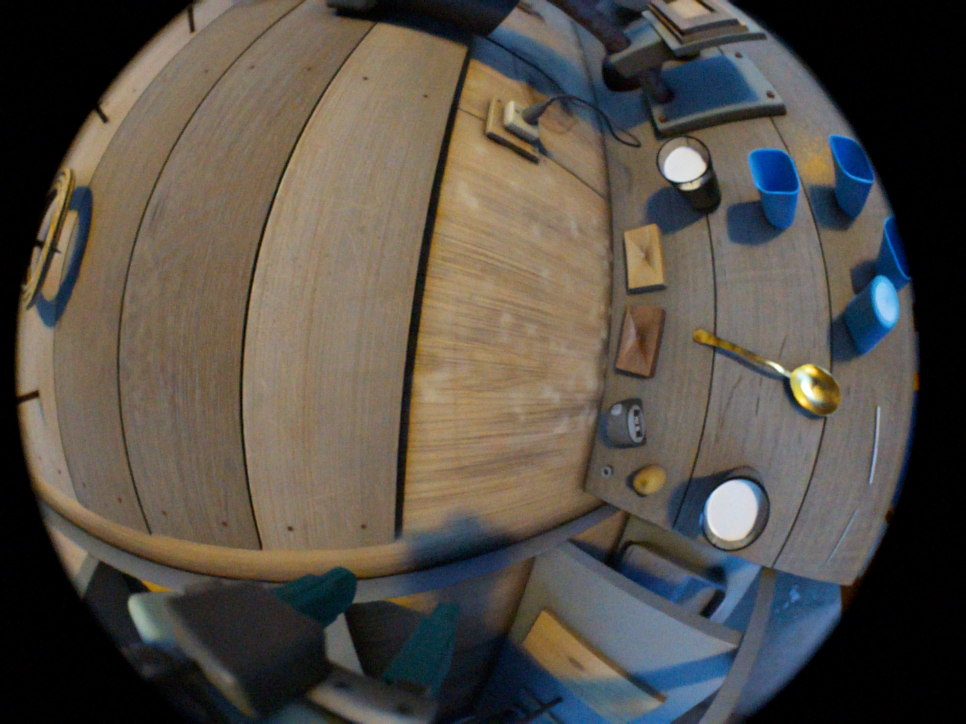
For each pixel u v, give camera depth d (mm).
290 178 172
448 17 166
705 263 276
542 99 328
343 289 211
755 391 213
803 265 141
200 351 153
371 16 148
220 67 81
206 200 134
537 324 346
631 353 366
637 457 358
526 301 334
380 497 242
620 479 377
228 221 151
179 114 80
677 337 320
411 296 242
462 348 295
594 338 412
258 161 152
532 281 336
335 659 126
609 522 532
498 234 305
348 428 223
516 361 334
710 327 275
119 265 90
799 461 140
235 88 108
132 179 73
